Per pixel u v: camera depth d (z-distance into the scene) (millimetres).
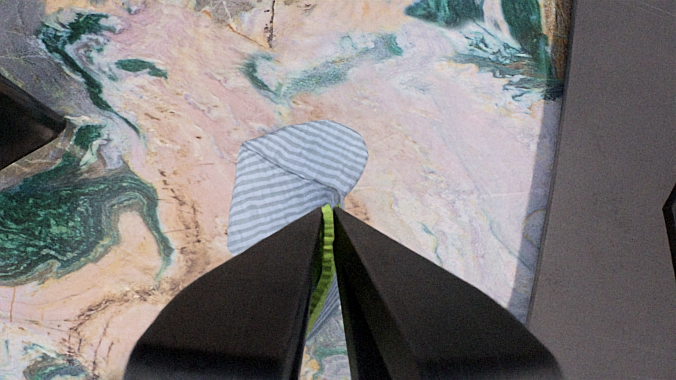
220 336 58
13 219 284
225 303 66
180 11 319
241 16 320
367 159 303
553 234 263
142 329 275
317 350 279
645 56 292
